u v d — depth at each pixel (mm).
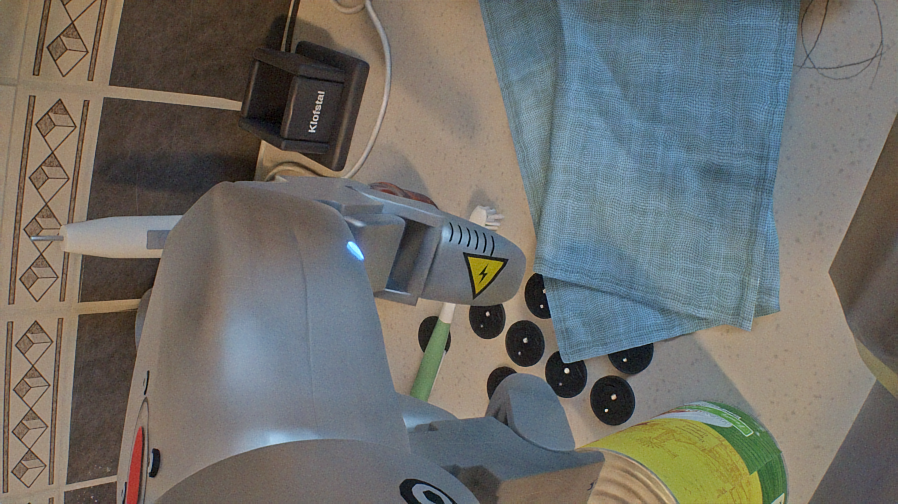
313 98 482
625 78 369
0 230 458
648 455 270
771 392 328
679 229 354
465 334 448
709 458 285
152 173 525
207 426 103
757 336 332
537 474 145
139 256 457
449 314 440
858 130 299
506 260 220
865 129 297
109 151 495
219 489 87
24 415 512
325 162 511
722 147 336
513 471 143
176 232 150
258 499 84
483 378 440
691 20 344
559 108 390
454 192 451
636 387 374
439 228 209
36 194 468
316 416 108
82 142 479
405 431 119
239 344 112
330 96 491
